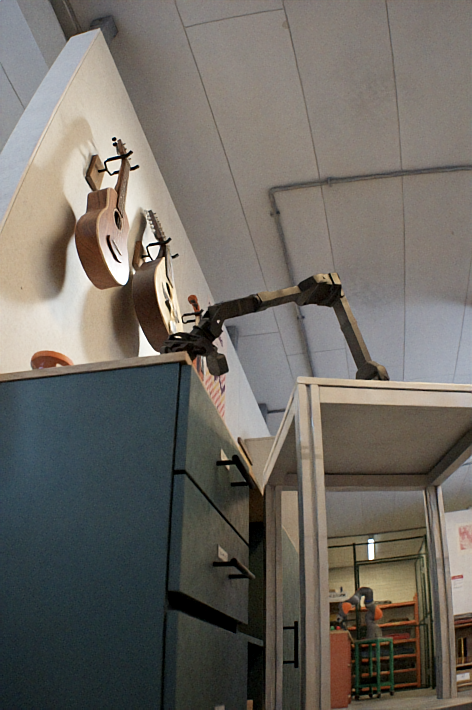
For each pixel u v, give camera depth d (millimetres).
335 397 1050
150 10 1930
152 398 902
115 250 1399
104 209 1383
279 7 1918
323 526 901
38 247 1288
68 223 1458
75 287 1468
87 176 1586
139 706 620
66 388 955
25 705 640
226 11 1940
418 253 3074
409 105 2276
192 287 2660
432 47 2010
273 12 1938
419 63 2086
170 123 2414
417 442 1278
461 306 3452
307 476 952
